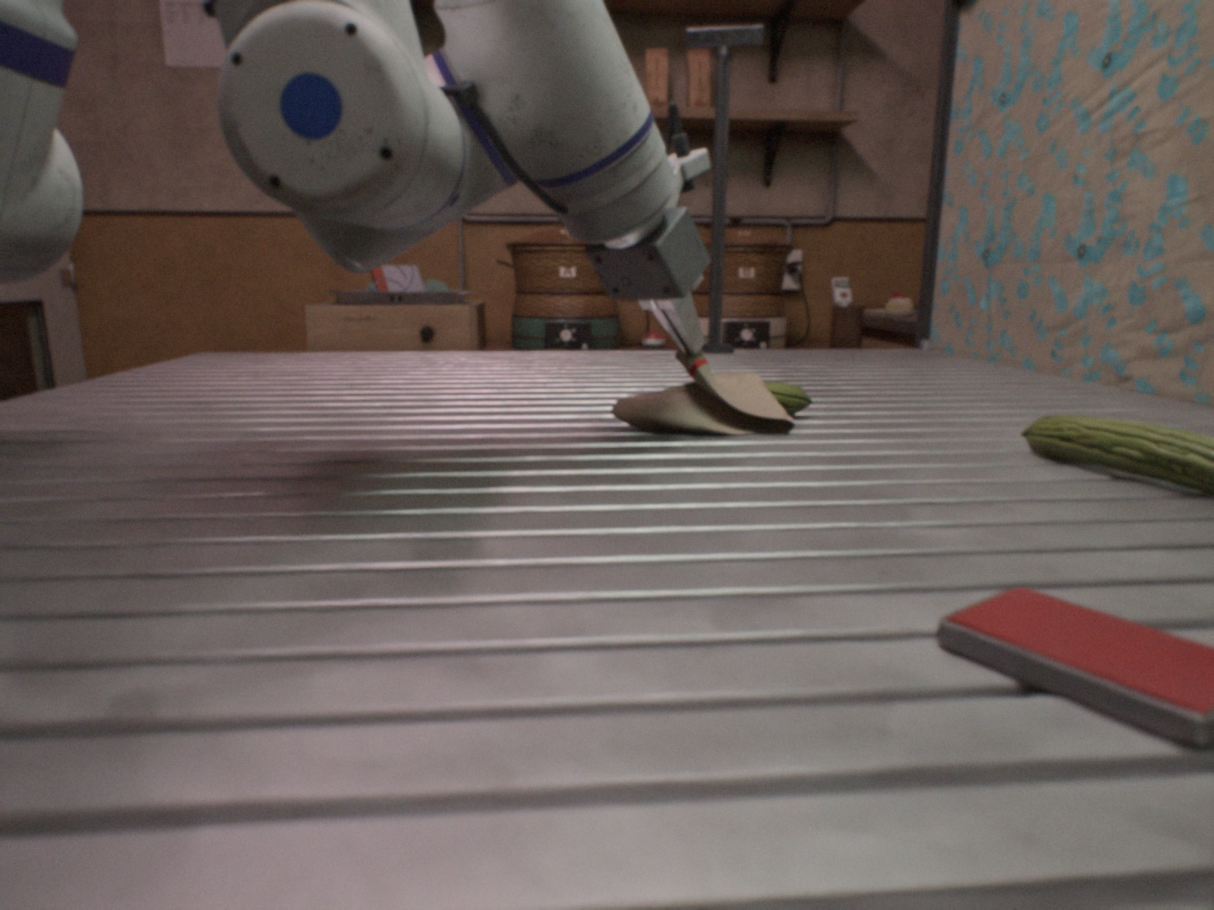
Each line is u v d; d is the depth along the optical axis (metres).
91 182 2.400
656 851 0.200
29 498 0.506
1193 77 0.889
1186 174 0.901
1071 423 0.596
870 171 2.585
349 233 0.553
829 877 0.191
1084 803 0.218
